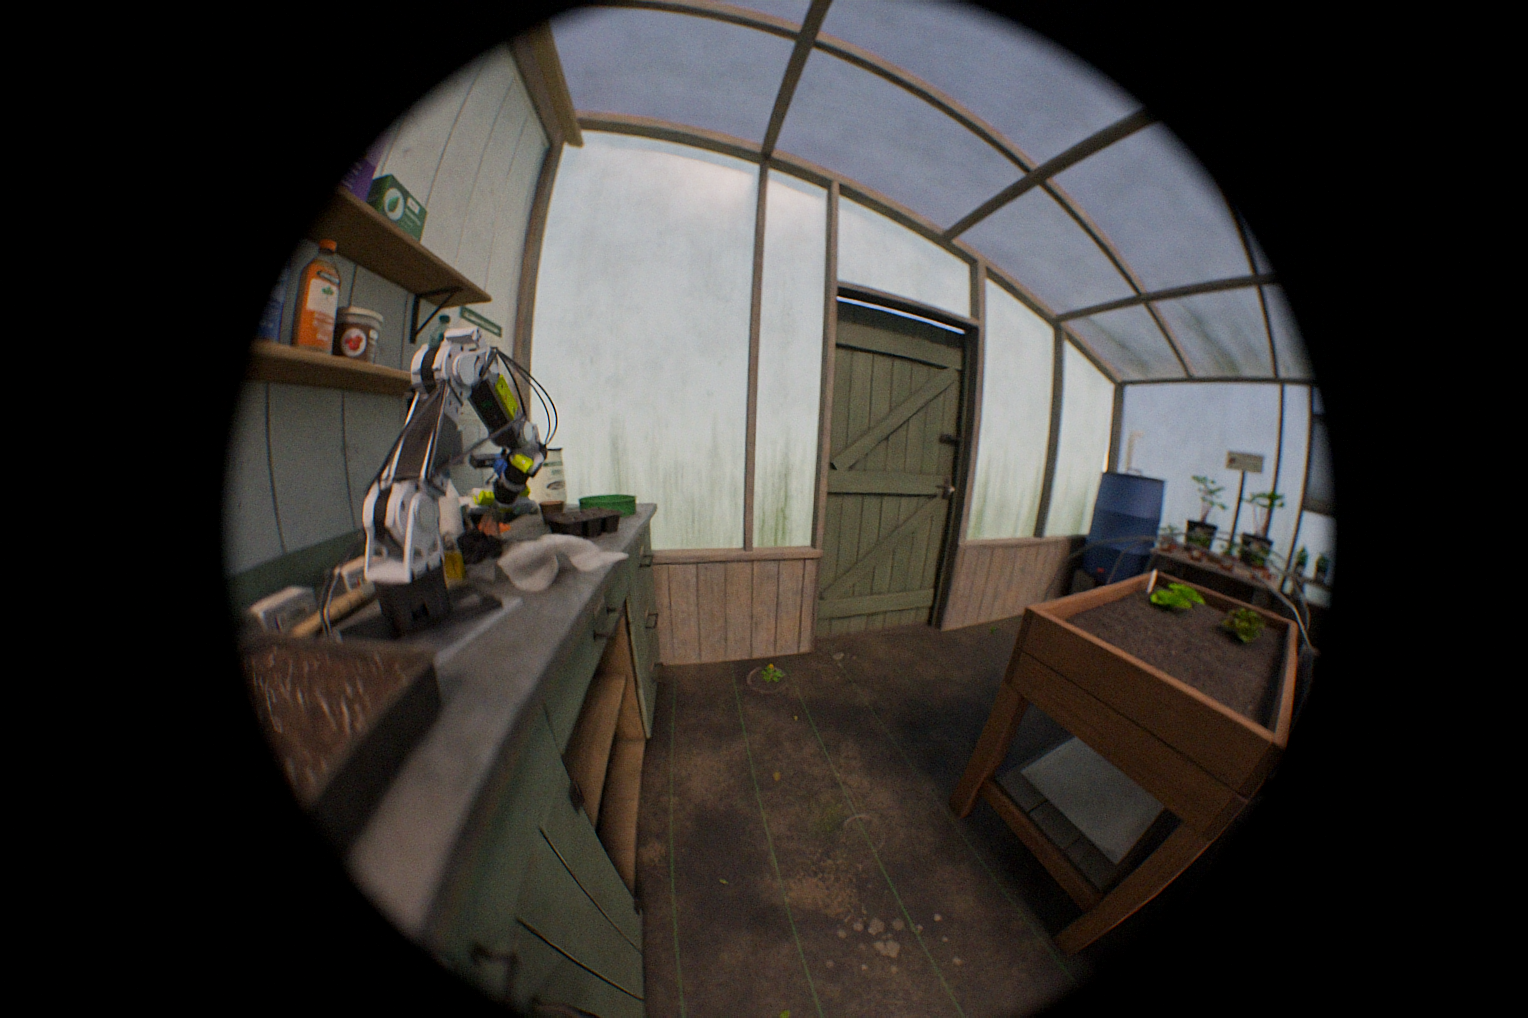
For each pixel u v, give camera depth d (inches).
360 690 5.86
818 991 14.85
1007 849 26.97
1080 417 85.22
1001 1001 10.45
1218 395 53.00
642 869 26.12
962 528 76.23
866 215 56.41
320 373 10.71
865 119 36.50
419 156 13.35
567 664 17.17
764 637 69.16
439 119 12.63
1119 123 16.13
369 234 10.64
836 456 68.67
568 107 28.90
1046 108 21.94
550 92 24.90
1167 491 73.67
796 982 15.79
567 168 40.11
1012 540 82.94
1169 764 12.67
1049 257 54.28
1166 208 25.25
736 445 61.97
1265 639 16.81
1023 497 84.66
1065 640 23.65
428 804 4.98
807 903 23.97
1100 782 25.40
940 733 48.33
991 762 30.05
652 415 56.87
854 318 62.59
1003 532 85.36
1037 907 18.80
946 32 16.38
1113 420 89.10
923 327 66.67
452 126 14.84
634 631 38.06
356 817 3.24
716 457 61.56
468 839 5.02
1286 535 36.19
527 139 29.00
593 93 31.67
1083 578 88.05
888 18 16.62
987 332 69.83
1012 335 71.90
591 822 19.24
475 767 6.70
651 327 53.06
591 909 11.59
